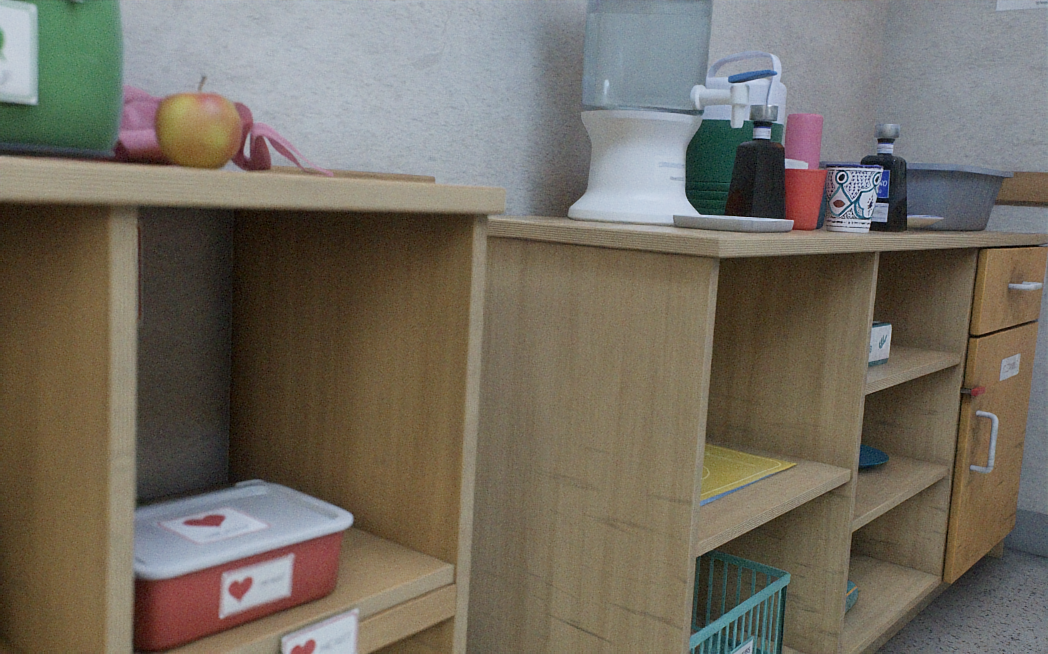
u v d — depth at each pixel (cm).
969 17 243.9
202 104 70.9
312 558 81.4
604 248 119.6
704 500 133.4
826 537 157.6
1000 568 231.0
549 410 126.4
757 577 165.5
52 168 57.8
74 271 65.4
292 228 104.1
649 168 137.4
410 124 131.6
